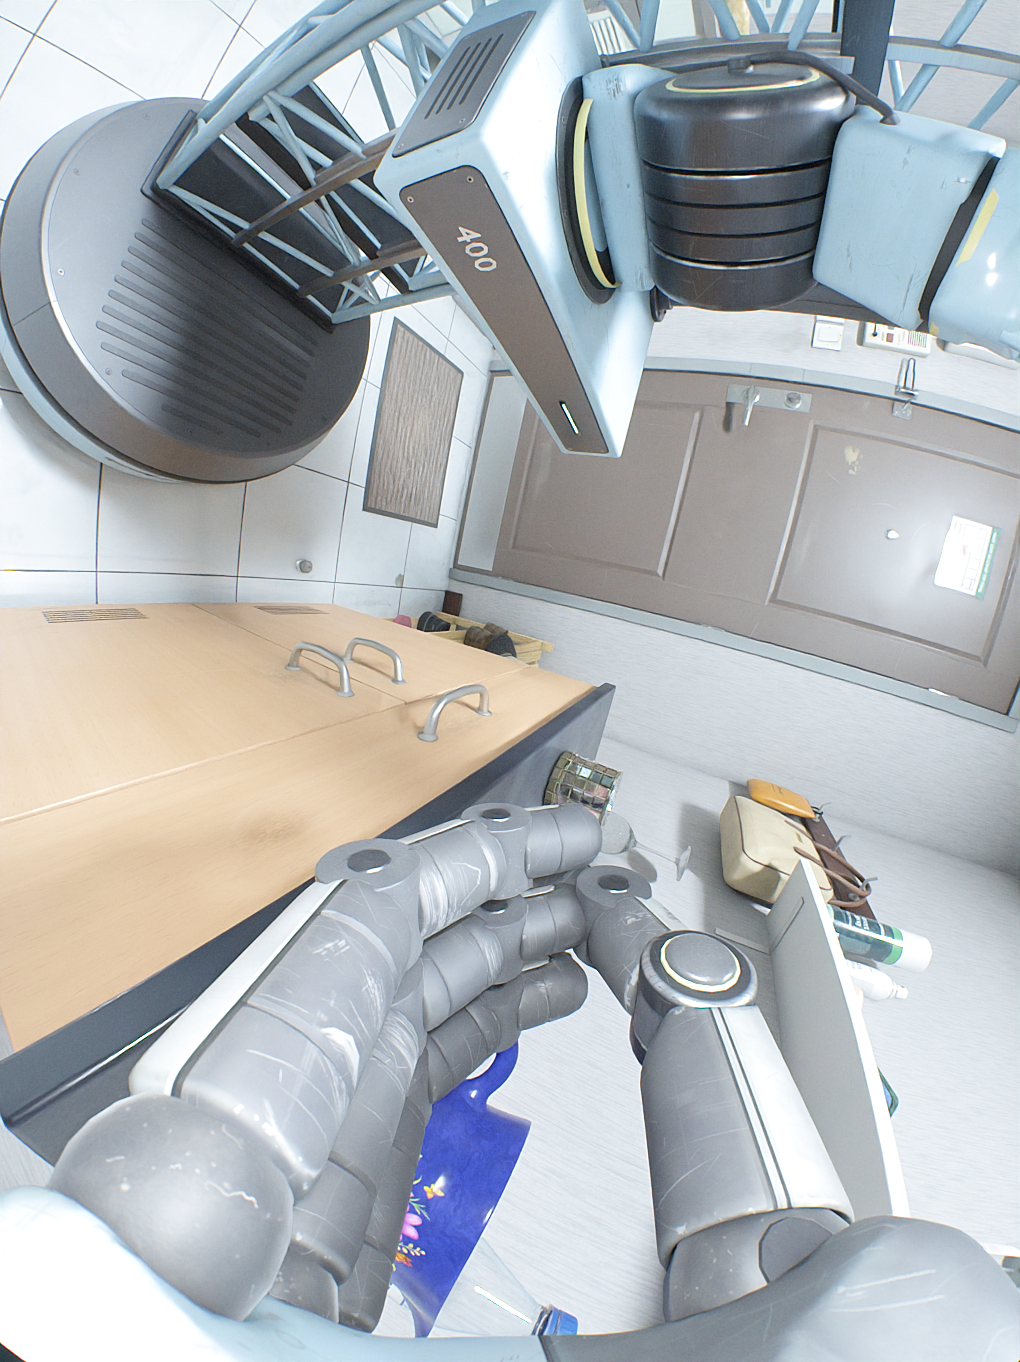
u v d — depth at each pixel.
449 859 0.088
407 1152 0.062
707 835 0.895
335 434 0.956
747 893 0.661
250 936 0.136
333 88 0.506
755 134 0.119
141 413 0.391
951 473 0.836
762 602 1.133
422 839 0.092
